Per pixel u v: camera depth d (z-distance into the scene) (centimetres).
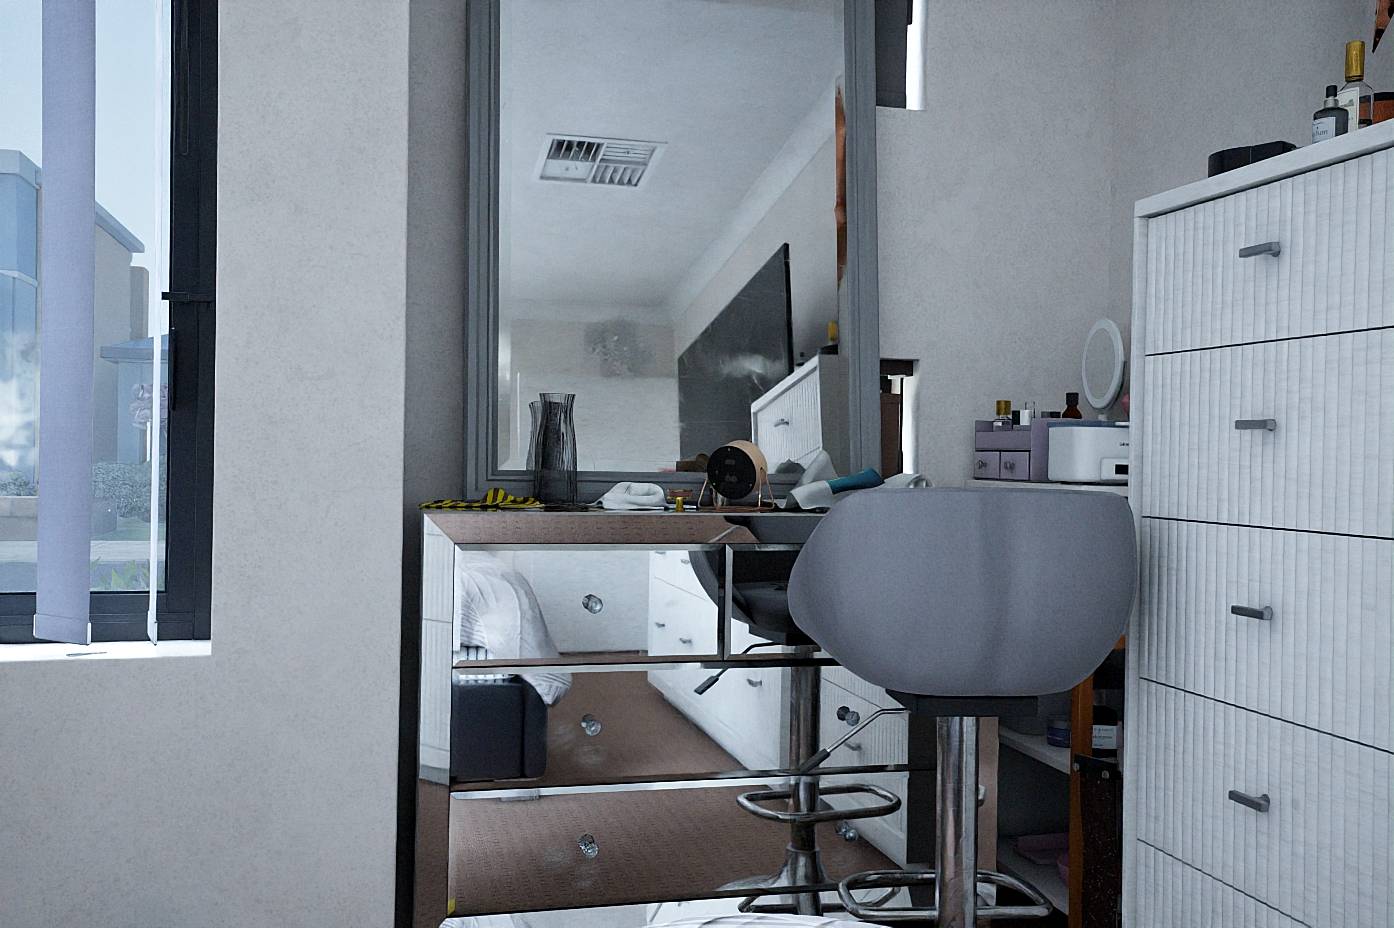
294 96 183.5
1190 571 184.3
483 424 239.8
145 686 179.6
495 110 245.5
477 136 243.4
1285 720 166.6
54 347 183.4
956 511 174.6
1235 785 174.6
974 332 276.9
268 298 182.9
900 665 179.2
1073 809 232.8
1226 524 179.1
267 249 182.8
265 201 182.7
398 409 187.4
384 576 187.1
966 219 276.1
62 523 182.1
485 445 239.7
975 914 194.8
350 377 185.7
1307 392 162.4
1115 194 282.6
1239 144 243.2
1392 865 148.6
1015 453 256.1
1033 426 251.1
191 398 195.3
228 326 181.6
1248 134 240.9
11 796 175.7
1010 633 176.7
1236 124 244.2
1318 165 161.1
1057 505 176.2
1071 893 233.3
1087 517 177.0
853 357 259.2
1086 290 283.2
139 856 179.7
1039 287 280.5
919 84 276.9
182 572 195.3
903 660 178.5
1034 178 279.9
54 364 183.4
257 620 183.0
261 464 182.9
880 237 271.4
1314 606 160.7
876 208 262.4
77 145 180.4
